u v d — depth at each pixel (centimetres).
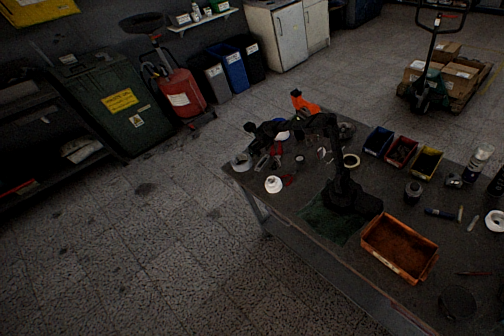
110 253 198.3
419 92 262.6
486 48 394.1
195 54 324.6
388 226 106.5
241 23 353.8
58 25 223.7
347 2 455.2
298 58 387.7
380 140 138.4
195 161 263.3
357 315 158.3
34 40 216.9
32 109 195.0
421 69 290.6
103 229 213.8
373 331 152.1
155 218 218.0
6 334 164.0
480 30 442.4
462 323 81.9
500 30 436.9
